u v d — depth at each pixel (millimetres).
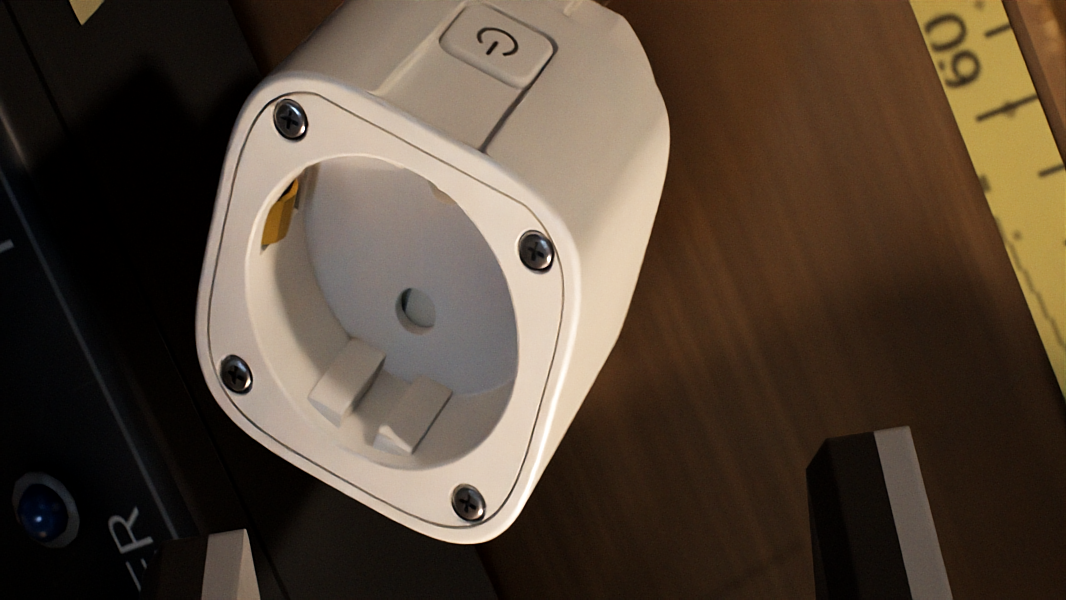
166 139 453
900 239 450
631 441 483
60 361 433
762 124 451
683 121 456
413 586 481
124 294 435
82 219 431
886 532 234
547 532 496
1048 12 428
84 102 438
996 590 469
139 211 443
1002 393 454
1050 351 448
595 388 481
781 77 447
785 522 478
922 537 232
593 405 483
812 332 462
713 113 454
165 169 451
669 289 469
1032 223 441
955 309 452
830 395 466
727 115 453
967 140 439
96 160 437
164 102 454
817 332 462
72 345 431
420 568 484
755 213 458
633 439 483
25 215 425
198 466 441
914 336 456
